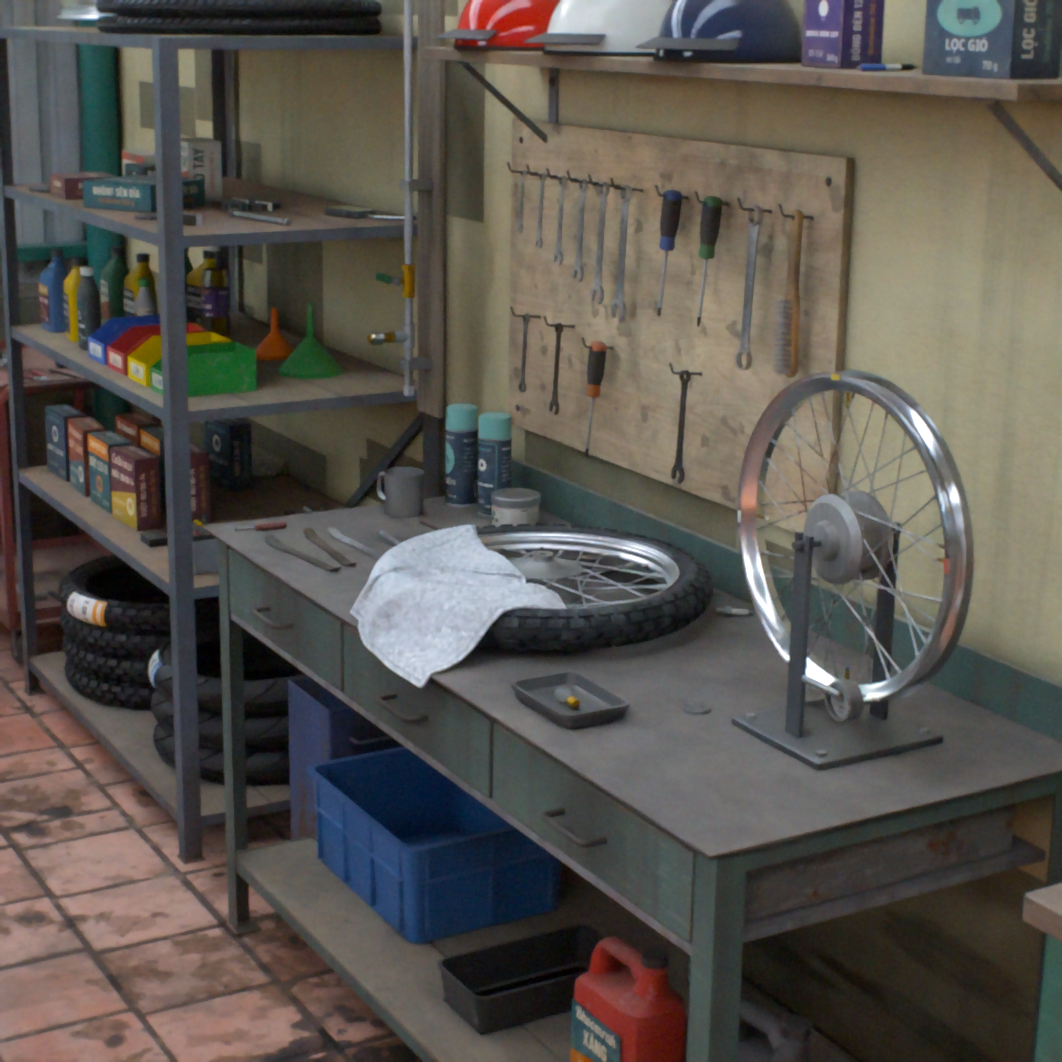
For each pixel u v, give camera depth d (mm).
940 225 2864
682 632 3164
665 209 3363
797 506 3216
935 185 2864
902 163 2921
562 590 3204
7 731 4994
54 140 6074
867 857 2580
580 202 3627
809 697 2875
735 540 3413
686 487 3494
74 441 4884
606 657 3038
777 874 2506
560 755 2640
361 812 3636
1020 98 2375
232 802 3861
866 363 3048
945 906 3033
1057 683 2709
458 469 3903
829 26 2773
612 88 3585
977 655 2838
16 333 4955
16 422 5099
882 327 3005
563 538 3450
